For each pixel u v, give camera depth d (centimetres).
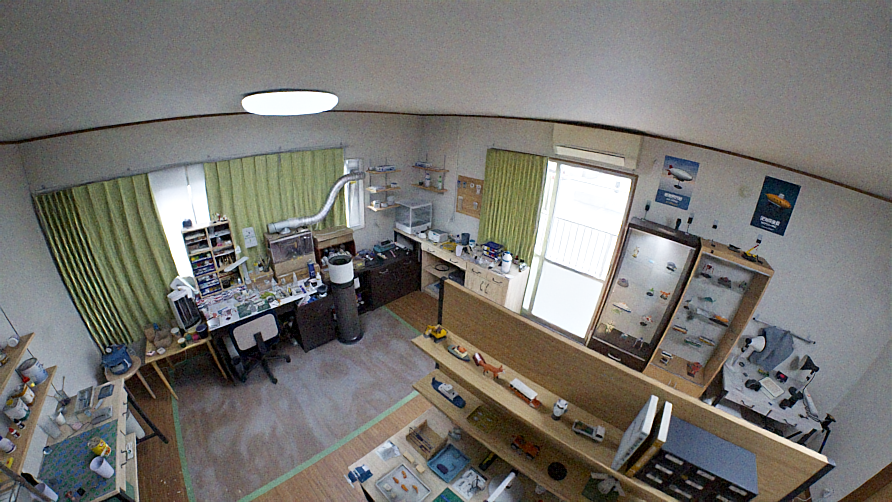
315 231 303.2
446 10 37.6
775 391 134.2
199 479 129.4
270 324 212.6
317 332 271.5
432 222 423.1
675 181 199.5
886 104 17.2
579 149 240.4
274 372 238.0
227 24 34.3
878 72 13.4
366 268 328.2
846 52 14.4
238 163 226.3
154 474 119.1
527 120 280.5
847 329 112.8
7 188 75.6
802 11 13.4
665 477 54.4
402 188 400.2
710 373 184.6
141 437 136.8
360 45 57.1
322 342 283.2
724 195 173.5
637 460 58.2
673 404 62.9
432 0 34.1
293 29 42.4
